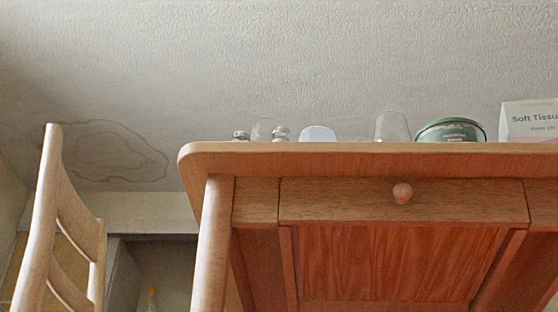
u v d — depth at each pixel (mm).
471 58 3093
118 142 3788
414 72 3190
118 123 3634
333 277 1189
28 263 1031
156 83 3336
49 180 1127
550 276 1157
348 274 1176
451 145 991
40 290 1014
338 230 1038
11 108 3558
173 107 3495
